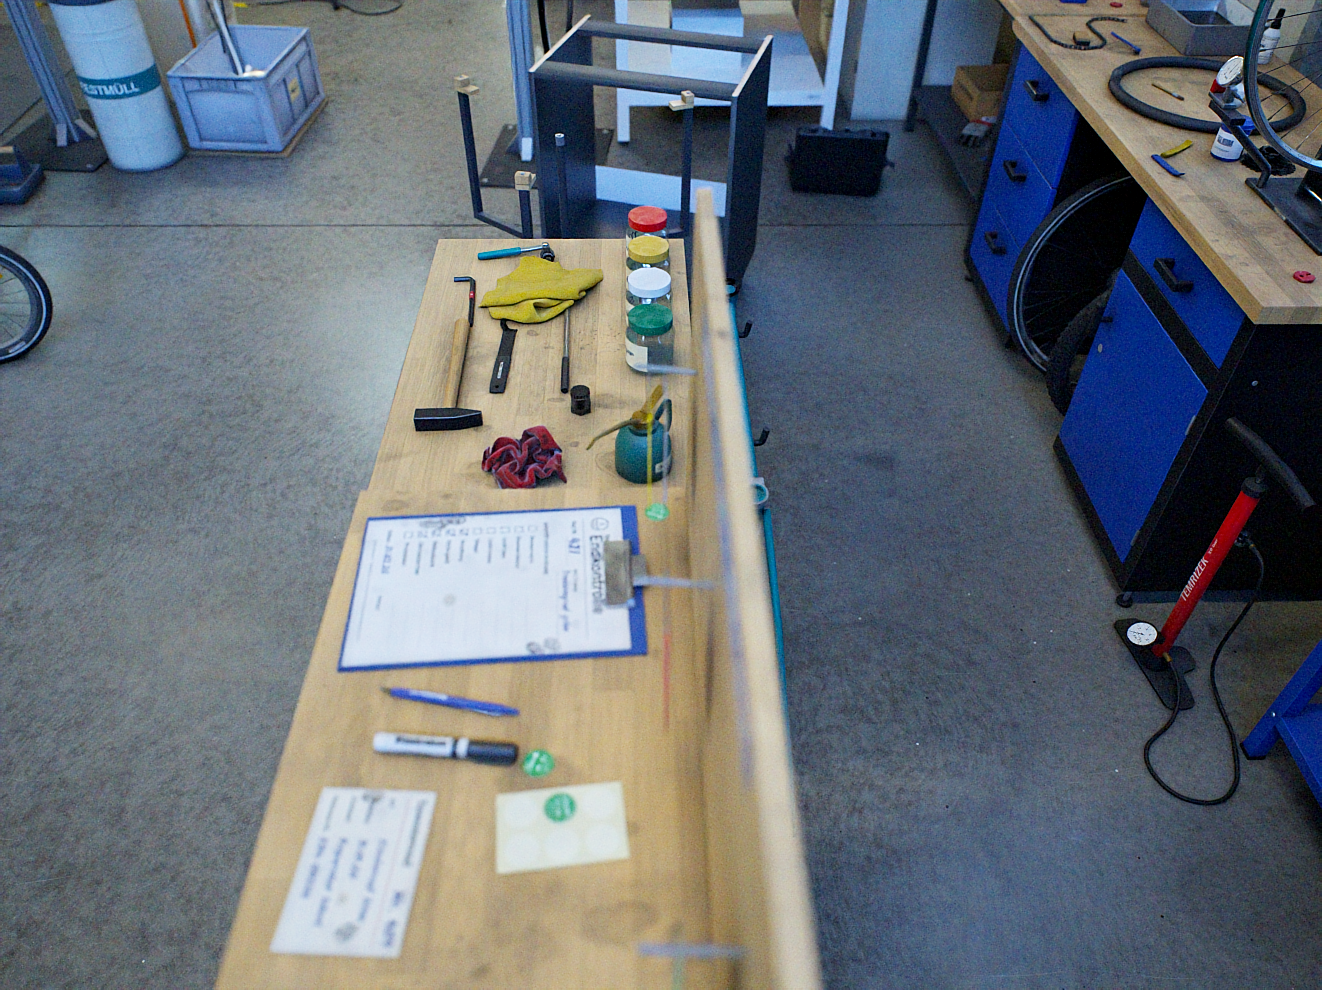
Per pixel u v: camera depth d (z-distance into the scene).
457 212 3.840
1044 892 1.891
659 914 0.829
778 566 2.500
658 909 0.832
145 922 1.827
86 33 3.674
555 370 1.672
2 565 2.467
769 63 3.006
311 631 2.328
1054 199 2.792
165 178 4.018
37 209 3.813
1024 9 3.058
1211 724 2.173
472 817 0.891
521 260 1.902
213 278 3.464
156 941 1.802
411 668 1.010
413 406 1.595
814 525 2.609
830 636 2.338
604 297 1.841
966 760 2.099
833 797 2.032
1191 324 2.060
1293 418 2.006
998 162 3.147
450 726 0.960
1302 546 2.276
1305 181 2.066
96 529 2.563
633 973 0.794
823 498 2.685
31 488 2.672
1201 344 2.024
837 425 2.915
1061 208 2.720
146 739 2.110
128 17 3.735
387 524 1.154
